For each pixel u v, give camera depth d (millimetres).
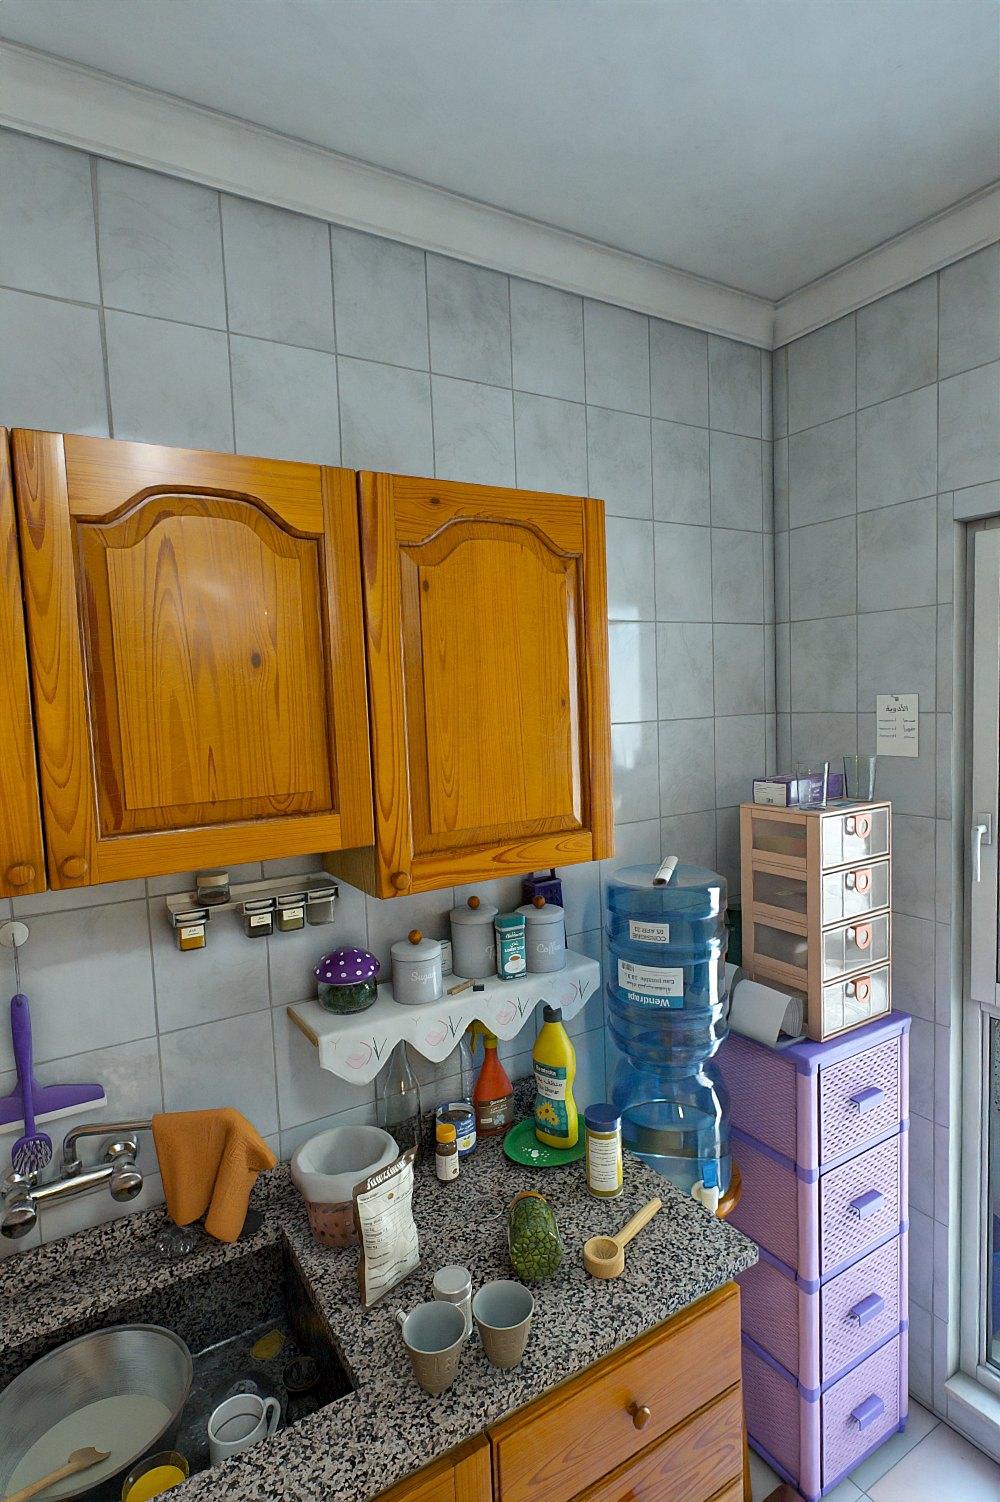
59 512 1010
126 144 1272
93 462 1028
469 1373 1083
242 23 1128
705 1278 1244
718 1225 1361
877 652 1920
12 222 1212
